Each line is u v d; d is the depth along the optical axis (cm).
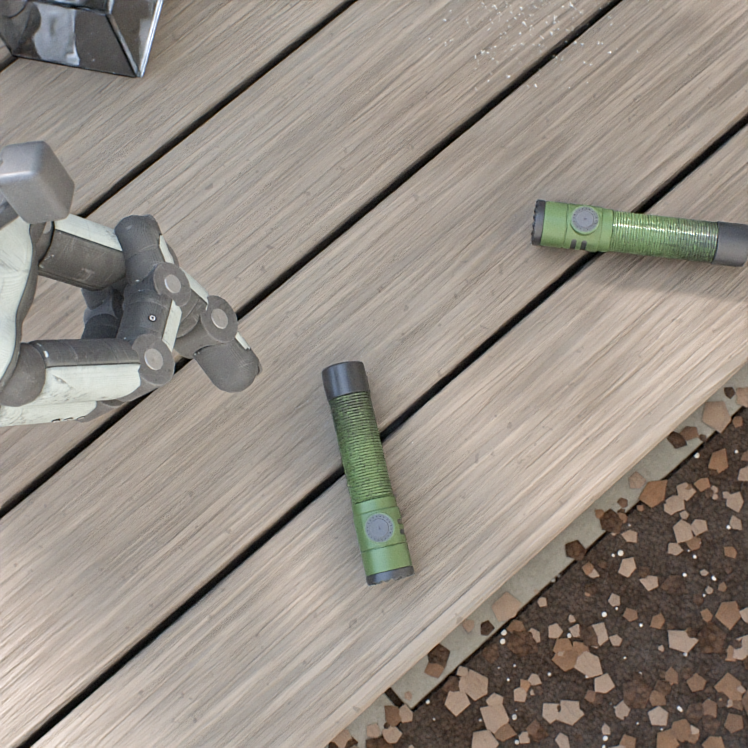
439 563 62.5
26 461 64.0
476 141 67.7
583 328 65.2
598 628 114.8
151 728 60.8
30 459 64.0
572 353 64.9
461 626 115.3
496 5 69.5
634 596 115.7
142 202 67.1
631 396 64.3
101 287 51.6
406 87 68.5
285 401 64.5
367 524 59.8
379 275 66.0
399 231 66.5
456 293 65.7
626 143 67.5
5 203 41.2
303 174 67.4
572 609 115.5
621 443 63.7
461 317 65.4
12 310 43.9
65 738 60.8
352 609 62.0
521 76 69.0
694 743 112.5
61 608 62.2
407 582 62.3
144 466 63.8
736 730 112.7
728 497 117.5
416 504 63.2
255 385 64.7
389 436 64.1
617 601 115.5
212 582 64.0
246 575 62.5
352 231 66.6
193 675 61.4
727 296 65.4
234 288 65.9
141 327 49.4
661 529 117.1
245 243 66.5
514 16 69.4
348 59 68.9
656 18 69.2
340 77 68.7
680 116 67.8
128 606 62.2
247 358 55.6
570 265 66.1
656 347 64.9
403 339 65.2
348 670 61.3
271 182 67.3
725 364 64.6
